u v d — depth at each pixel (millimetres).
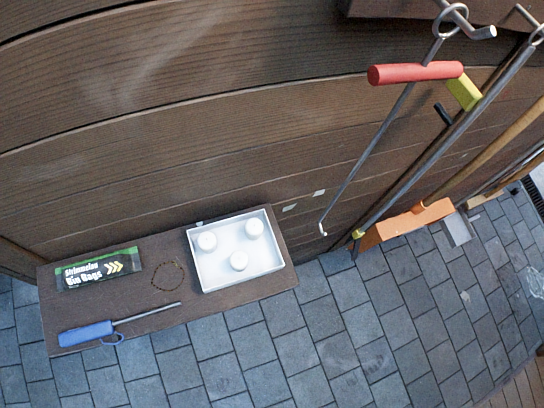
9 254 465
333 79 397
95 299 552
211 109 371
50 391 1184
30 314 1332
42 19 186
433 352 1522
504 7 295
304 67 359
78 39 219
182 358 1379
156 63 279
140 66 274
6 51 190
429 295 1667
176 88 320
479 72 493
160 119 353
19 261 505
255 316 1515
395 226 1046
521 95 659
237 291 600
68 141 319
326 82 398
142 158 407
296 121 461
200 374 1359
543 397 1414
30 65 215
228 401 1317
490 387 1444
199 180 521
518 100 686
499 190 1566
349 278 1660
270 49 316
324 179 718
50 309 526
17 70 212
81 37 218
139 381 1298
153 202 531
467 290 1707
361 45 352
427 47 390
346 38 334
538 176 2248
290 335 1493
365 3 254
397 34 350
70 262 574
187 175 493
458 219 1916
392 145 675
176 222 644
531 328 1631
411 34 356
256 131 449
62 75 242
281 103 409
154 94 315
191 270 606
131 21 227
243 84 352
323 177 705
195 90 333
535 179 2223
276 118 436
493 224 1946
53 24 198
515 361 1524
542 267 1848
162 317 558
